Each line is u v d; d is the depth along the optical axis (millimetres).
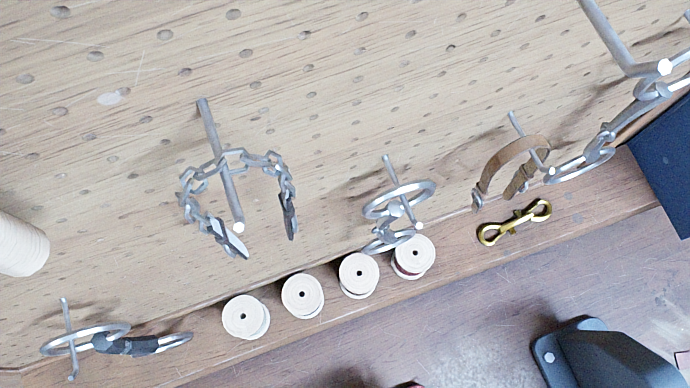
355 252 725
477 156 486
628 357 626
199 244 436
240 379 786
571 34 313
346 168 390
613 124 436
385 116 327
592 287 823
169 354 687
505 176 604
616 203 743
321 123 304
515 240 729
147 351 588
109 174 273
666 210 734
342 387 782
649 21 336
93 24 175
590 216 738
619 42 156
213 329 696
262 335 693
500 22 270
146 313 605
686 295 817
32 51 176
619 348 646
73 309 483
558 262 835
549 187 751
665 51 400
